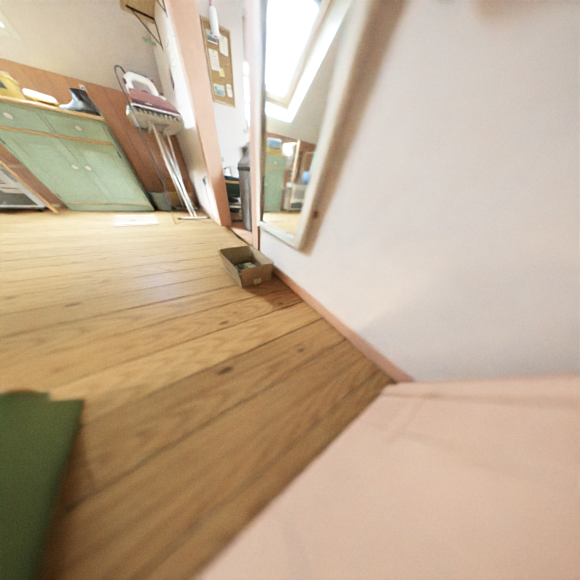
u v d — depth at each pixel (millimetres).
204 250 1100
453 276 275
